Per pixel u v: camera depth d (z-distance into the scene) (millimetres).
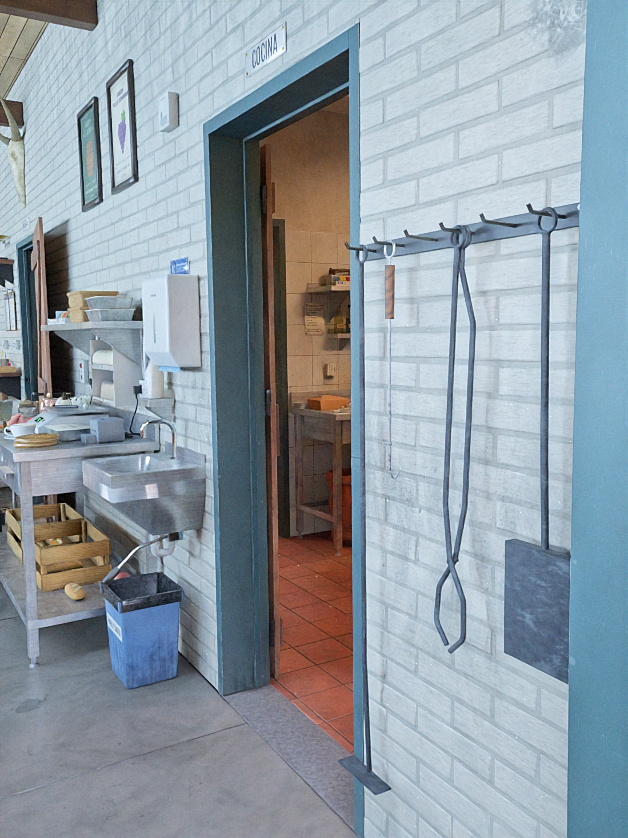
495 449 1526
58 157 4595
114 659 3057
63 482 3181
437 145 1617
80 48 3987
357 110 1860
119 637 2945
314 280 5030
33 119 5130
